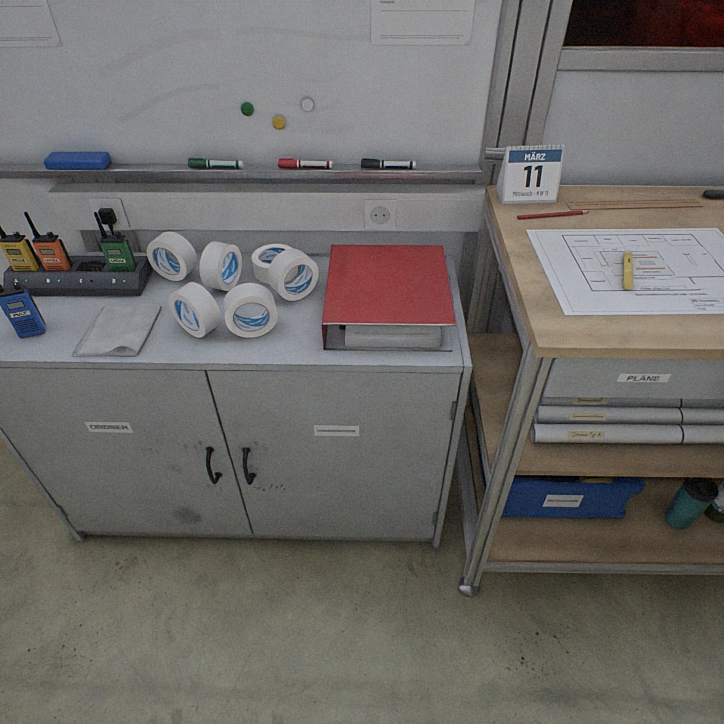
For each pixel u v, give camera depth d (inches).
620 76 48.29
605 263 41.99
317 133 50.07
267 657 57.73
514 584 63.34
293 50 45.32
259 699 54.83
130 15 43.79
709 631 59.28
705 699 54.47
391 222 55.18
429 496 58.75
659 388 38.24
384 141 50.44
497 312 66.27
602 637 58.95
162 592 62.90
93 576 64.33
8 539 67.86
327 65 46.06
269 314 46.63
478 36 44.28
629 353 35.16
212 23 44.07
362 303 46.54
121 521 64.07
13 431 52.61
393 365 45.16
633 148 52.72
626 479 59.32
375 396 47.88
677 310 37.62
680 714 53.54
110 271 51.95
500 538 59.23
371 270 50.21
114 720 53.51
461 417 49.51
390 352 46.33
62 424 51.67
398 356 45.95
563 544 58.65
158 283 54.02
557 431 49.85
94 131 50.38
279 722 53.35
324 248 61.40
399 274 49.71
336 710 54.08
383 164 50.57
